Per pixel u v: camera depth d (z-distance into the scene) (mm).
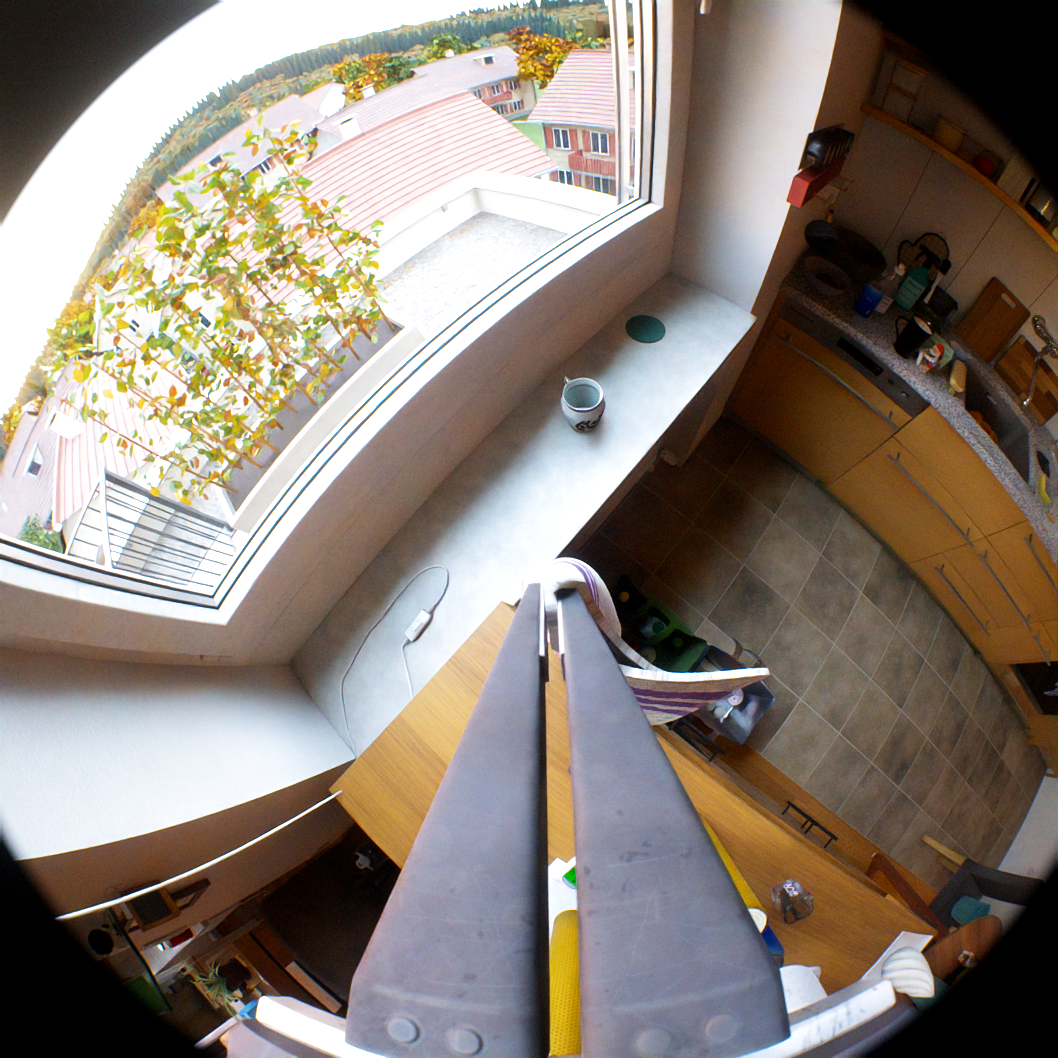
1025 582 635
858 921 262
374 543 668
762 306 835
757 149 389
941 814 882
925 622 1239
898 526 1160
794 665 1334
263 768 394
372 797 463
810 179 358
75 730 166
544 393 751
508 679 82
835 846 1017
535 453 713
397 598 669
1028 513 525
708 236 653
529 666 85
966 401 815
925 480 906
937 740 1040
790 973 244
